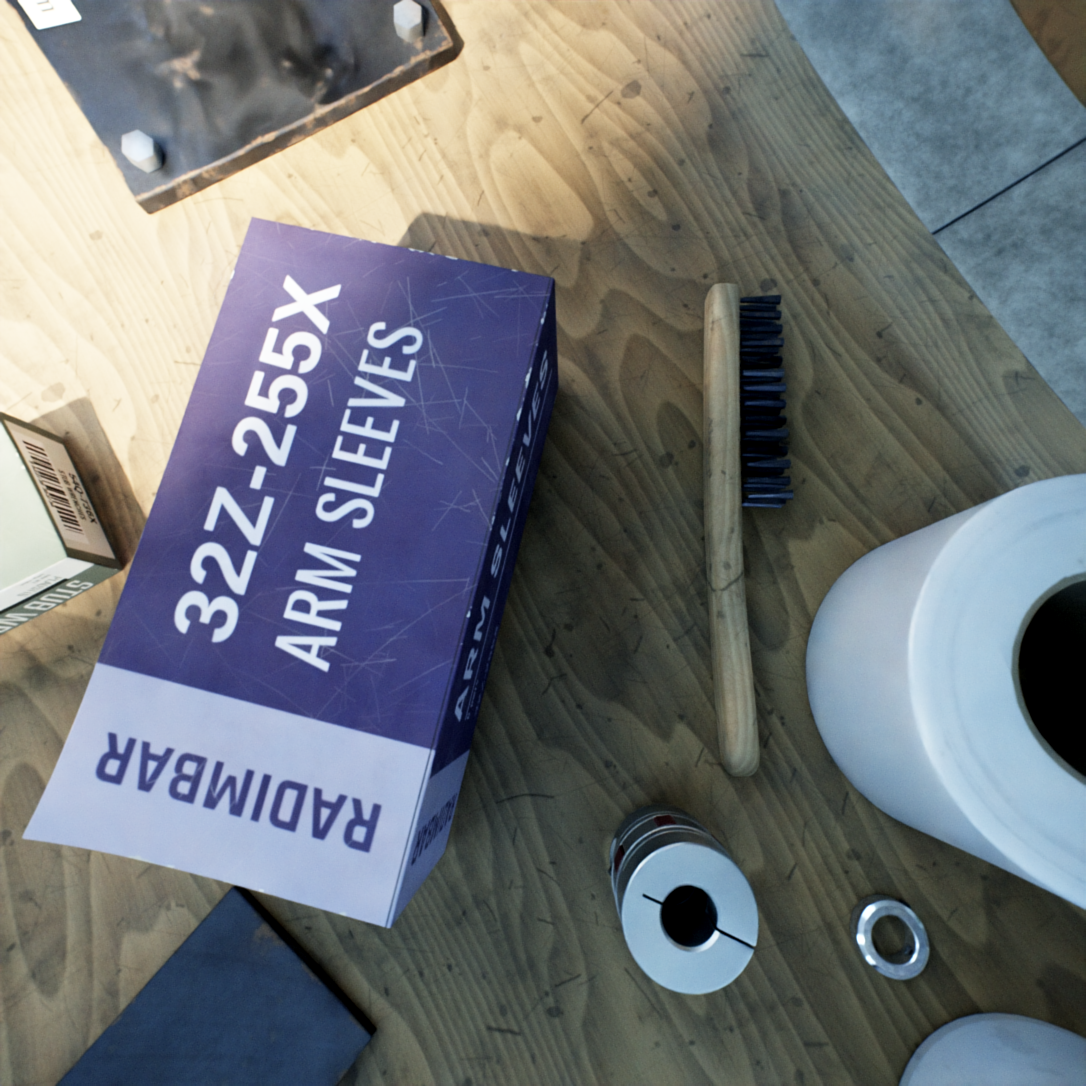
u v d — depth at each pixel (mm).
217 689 246
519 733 336
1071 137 1344
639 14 412
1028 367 362
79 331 386
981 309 369
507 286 272
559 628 345
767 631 341
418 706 242
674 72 404
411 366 267
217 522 257
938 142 1359
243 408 266
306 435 263
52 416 377
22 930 328
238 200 399
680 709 335
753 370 345
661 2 413
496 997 314
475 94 407
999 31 1390
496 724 337
